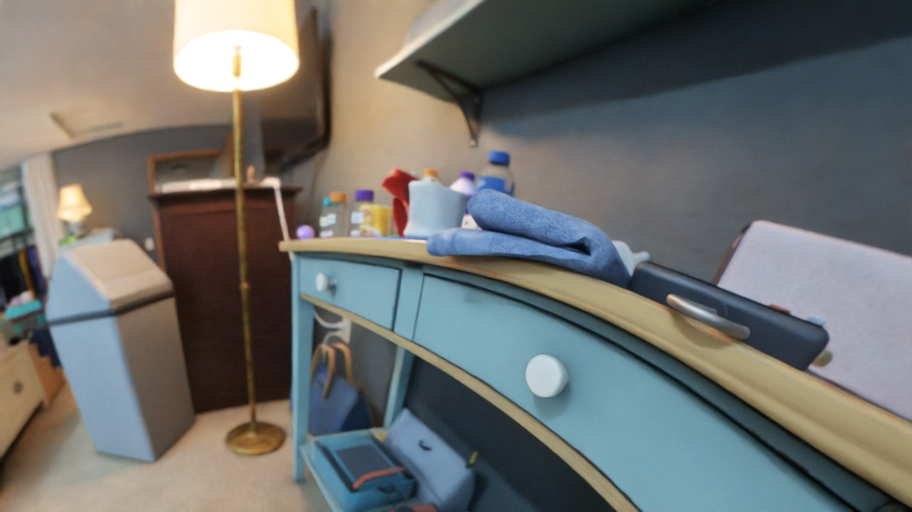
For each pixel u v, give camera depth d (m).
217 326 1.216
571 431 0.182
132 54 0.635
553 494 0.536
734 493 0.070
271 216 0.928
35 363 1.547
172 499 1.060
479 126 0.308
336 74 0.517
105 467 1.202
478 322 0.238
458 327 0.264
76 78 0.690
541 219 0.110
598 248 0.091
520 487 0.624
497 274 0.175
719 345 0.054
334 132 0.730
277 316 1.255
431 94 0.306
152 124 1.617
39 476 1.178
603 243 0.088
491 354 0.237
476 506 0.786
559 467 0.509
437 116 0.369
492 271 0.177
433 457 0.748
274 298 1.191
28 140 1.157
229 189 0.791
